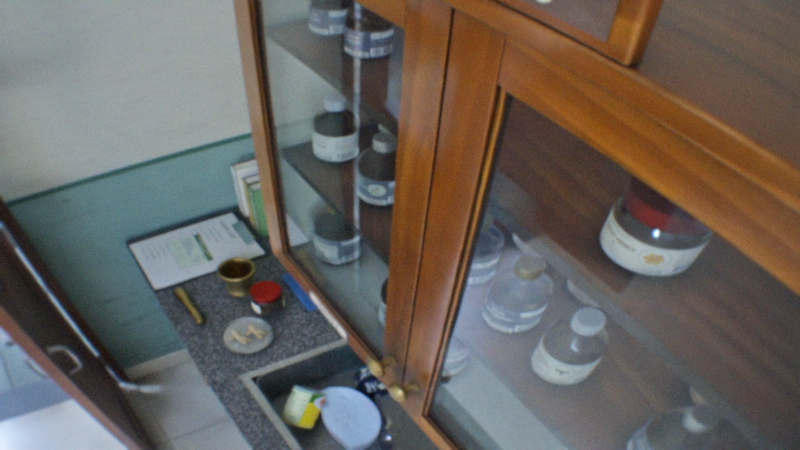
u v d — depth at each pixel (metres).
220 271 1.597
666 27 0.333
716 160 0.290
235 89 1.574
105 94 1.401
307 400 1.442
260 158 0.964
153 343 2.266
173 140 1.608
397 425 1.527
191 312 1.574
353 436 1.435
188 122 1.586
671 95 0.278
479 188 0.496
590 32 0.298
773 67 0.306
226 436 2.225
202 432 2.232
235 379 1.458
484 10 0.357
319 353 1.520
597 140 0.355
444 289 0.628
